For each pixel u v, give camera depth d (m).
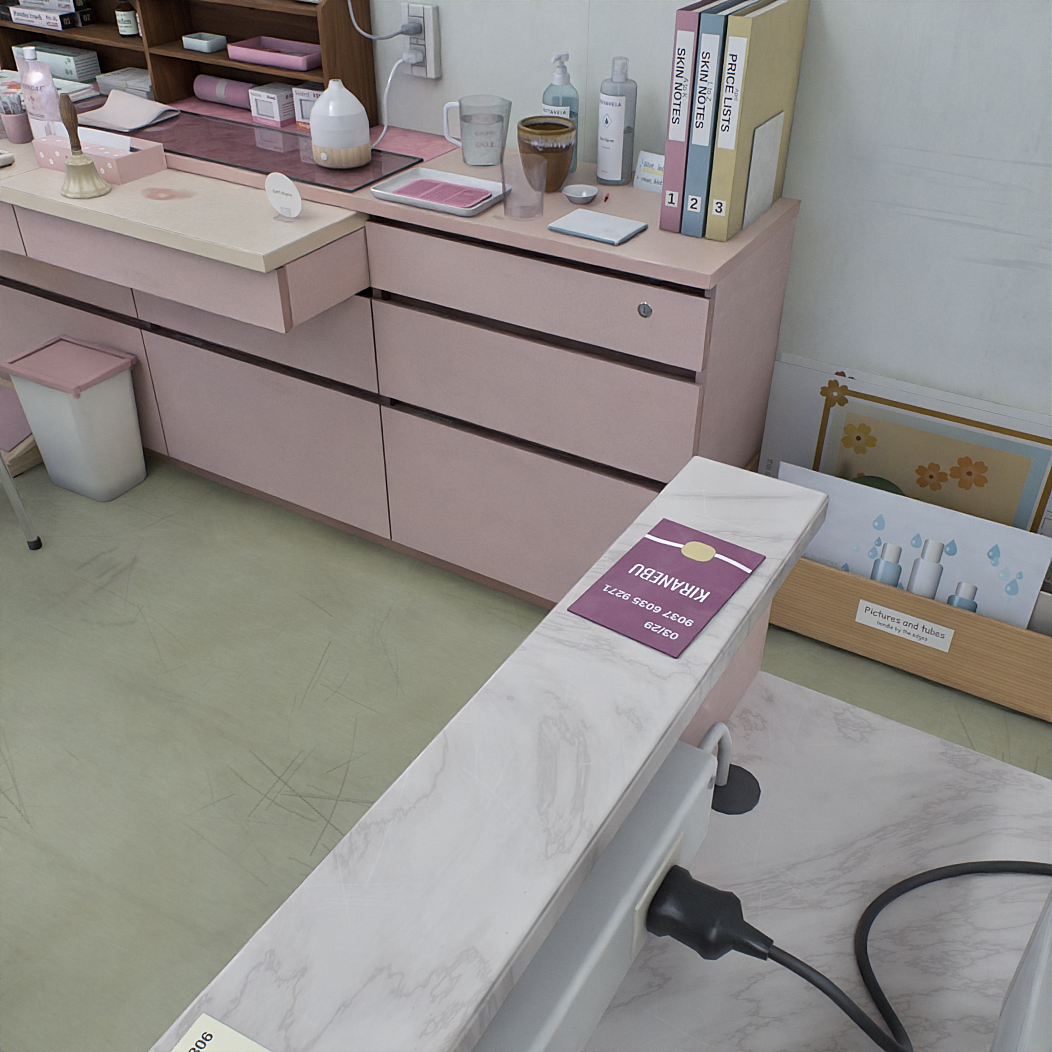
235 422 2.300
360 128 1.869
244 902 1.578
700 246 1.626
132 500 2.427
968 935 0.488
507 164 1.950
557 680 0.435
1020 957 0.480
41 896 1.588
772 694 0.612
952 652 1.873
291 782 1.761
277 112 2.115
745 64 1.493
